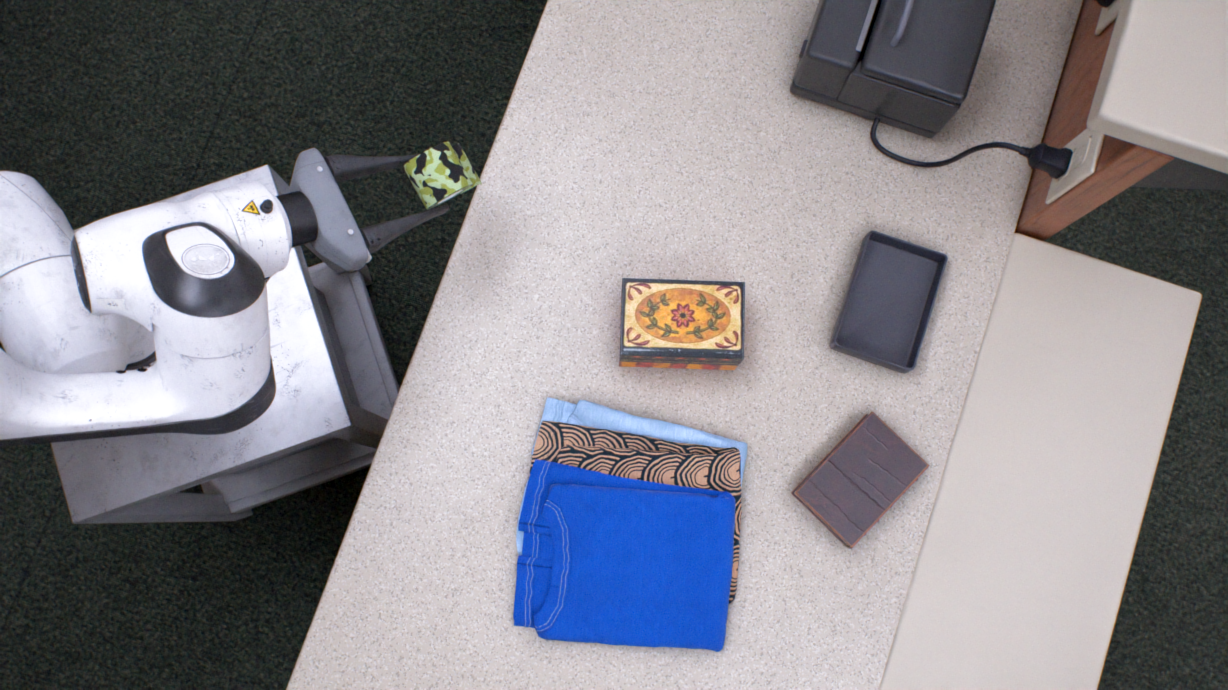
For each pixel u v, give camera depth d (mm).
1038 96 1304
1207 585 1945
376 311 2030
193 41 2116
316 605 1946
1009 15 1320
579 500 1192
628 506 1188
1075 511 1226
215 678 1926
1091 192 1115
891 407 1246
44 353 1005
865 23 1192
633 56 1314
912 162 1283
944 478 1233
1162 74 965
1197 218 2052
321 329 1401
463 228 1281
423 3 2126
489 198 1286
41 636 1939
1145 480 1231
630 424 1217
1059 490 1230
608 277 1271
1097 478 1232
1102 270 1270
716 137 1297
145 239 874
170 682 1925
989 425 1242
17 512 1973
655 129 1299
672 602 1189
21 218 1031
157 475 1369
